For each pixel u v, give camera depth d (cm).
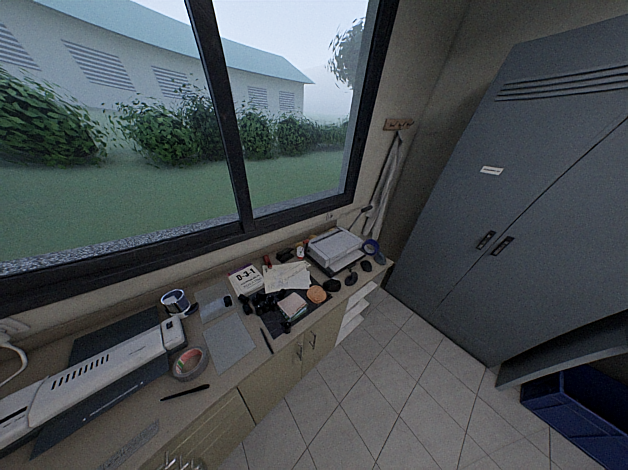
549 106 100.1
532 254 119.3
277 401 124.5
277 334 84.9
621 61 88.8
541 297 123.9
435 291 172.4
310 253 122.8
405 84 137.5
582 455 136.7
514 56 103.2
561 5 119.9
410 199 205.2
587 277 109.8
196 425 70.1
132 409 65.0
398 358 163.5
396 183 208.5
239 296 96.2
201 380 70.5
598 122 94.1
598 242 103.6
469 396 148.6
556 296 119.5
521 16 127.9
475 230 134.3
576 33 92.8
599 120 93.8
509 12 130.3
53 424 60.8
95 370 65.9
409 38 120.1
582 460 135.0
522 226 117.8
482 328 154.5
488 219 127.3
